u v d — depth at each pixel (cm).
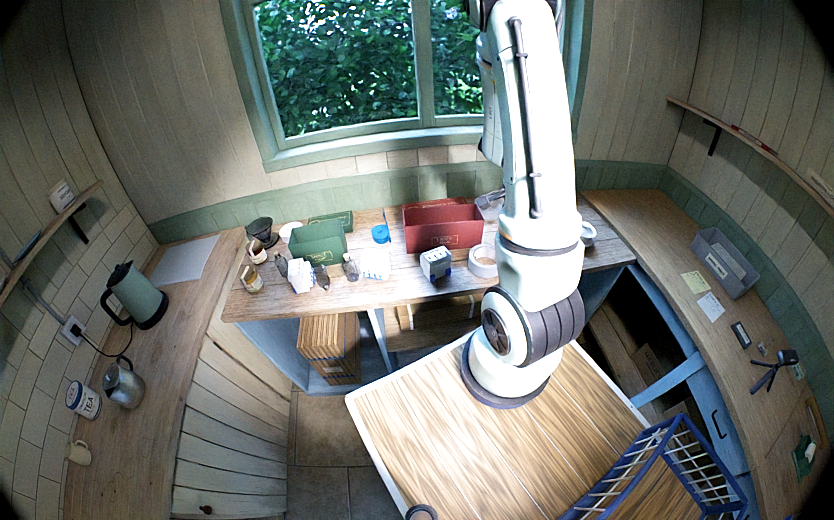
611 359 111.9
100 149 63.0
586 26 62.2
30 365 24.8
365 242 97.1
